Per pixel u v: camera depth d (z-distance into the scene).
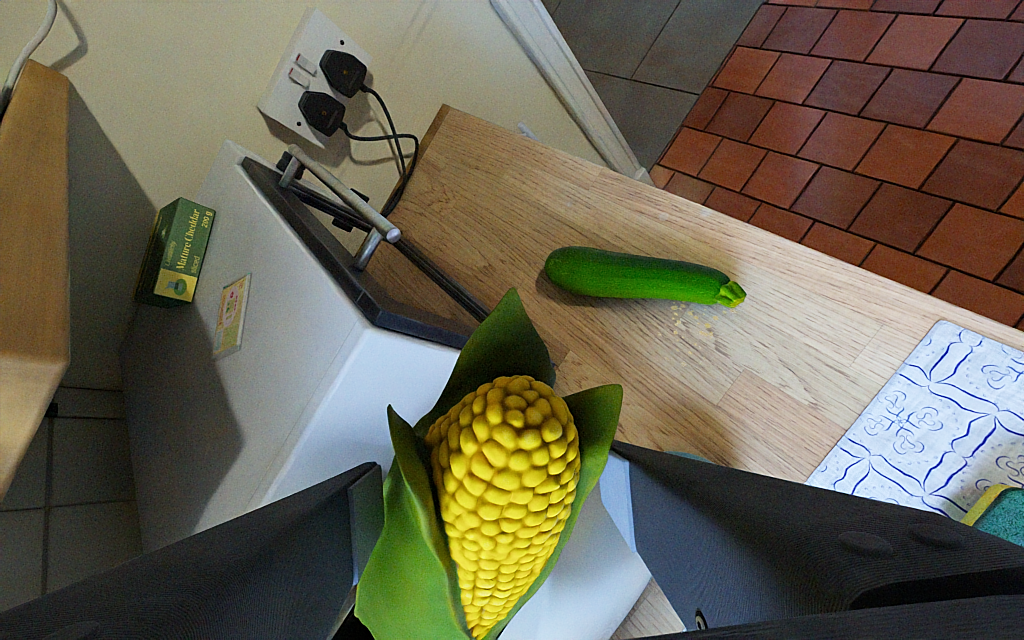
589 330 0.468
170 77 0.502
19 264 0.160
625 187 0.485
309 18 0.530
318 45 0.547
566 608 0.240
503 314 0.112
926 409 0.302
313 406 0.280
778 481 0.068
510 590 0.108
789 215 1.208
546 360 0.120
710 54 1.467
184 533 0.340
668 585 0.077
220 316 0.394
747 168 1.305
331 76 0.554
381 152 0.707
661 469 0.082
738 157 1.328
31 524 0.435
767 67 1.344
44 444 0.511
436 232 0.655
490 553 0.098
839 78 1.219
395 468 0.120
